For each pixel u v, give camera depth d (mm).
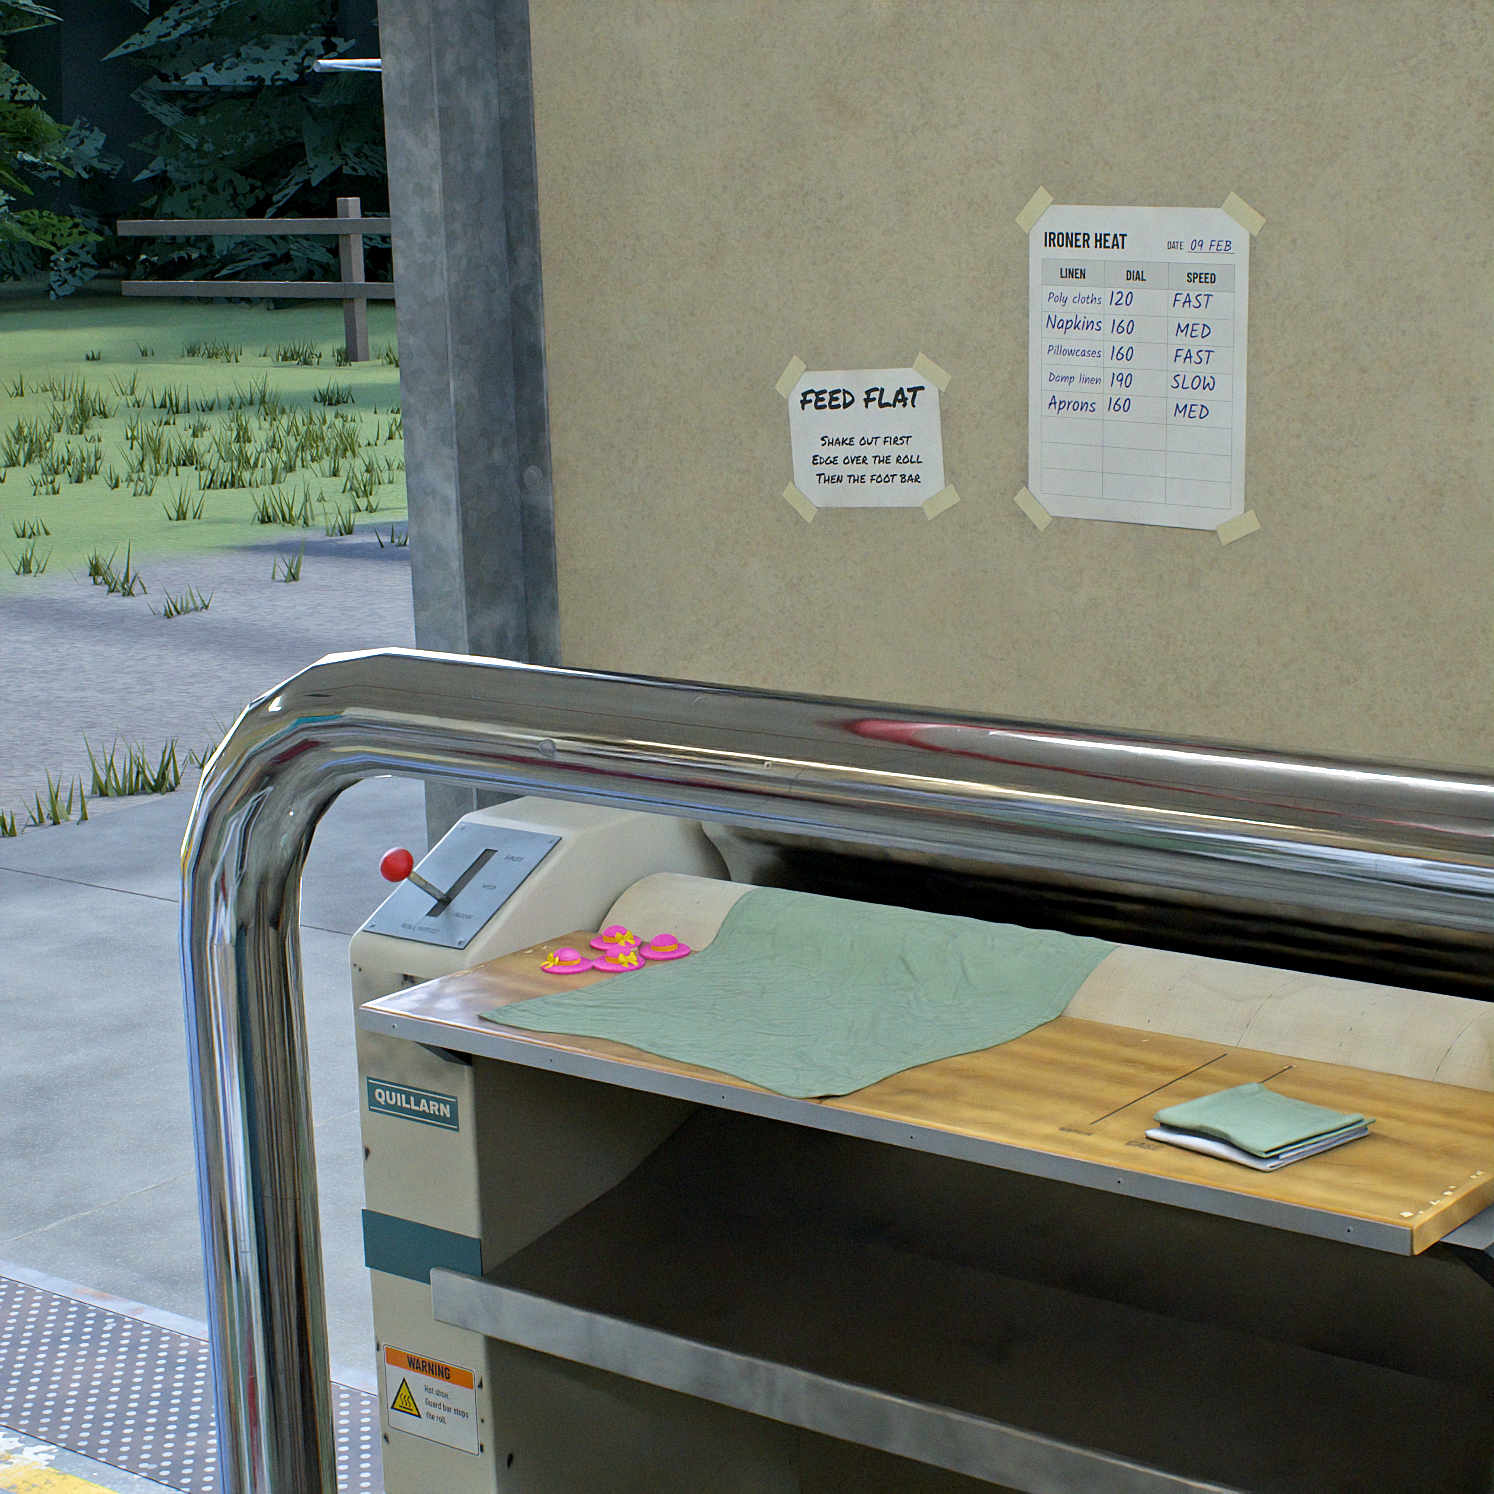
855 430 3155
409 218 3348
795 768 516
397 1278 3000
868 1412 2558
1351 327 2791
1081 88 2920
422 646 3454
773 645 3275
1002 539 3069
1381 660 2833
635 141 3266
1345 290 2788
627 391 3336
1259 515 2884
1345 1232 2159
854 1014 2670
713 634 3323
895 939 2792
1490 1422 2462
